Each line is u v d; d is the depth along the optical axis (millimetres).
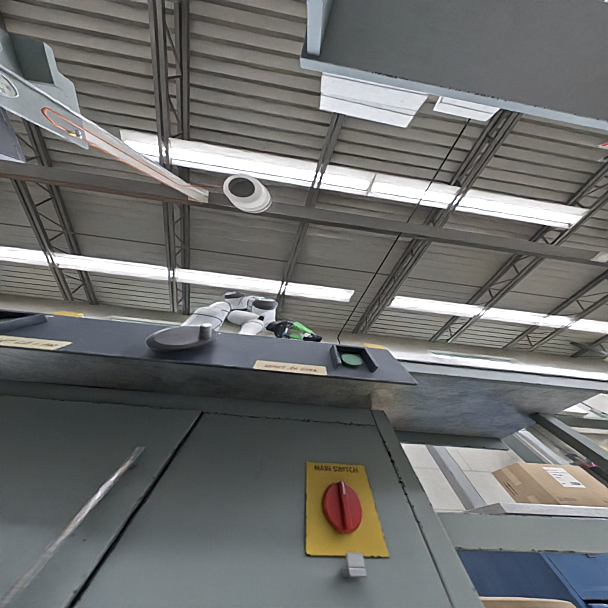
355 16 393
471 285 2680
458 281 2717
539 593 525
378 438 390
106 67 1615
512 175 2039
